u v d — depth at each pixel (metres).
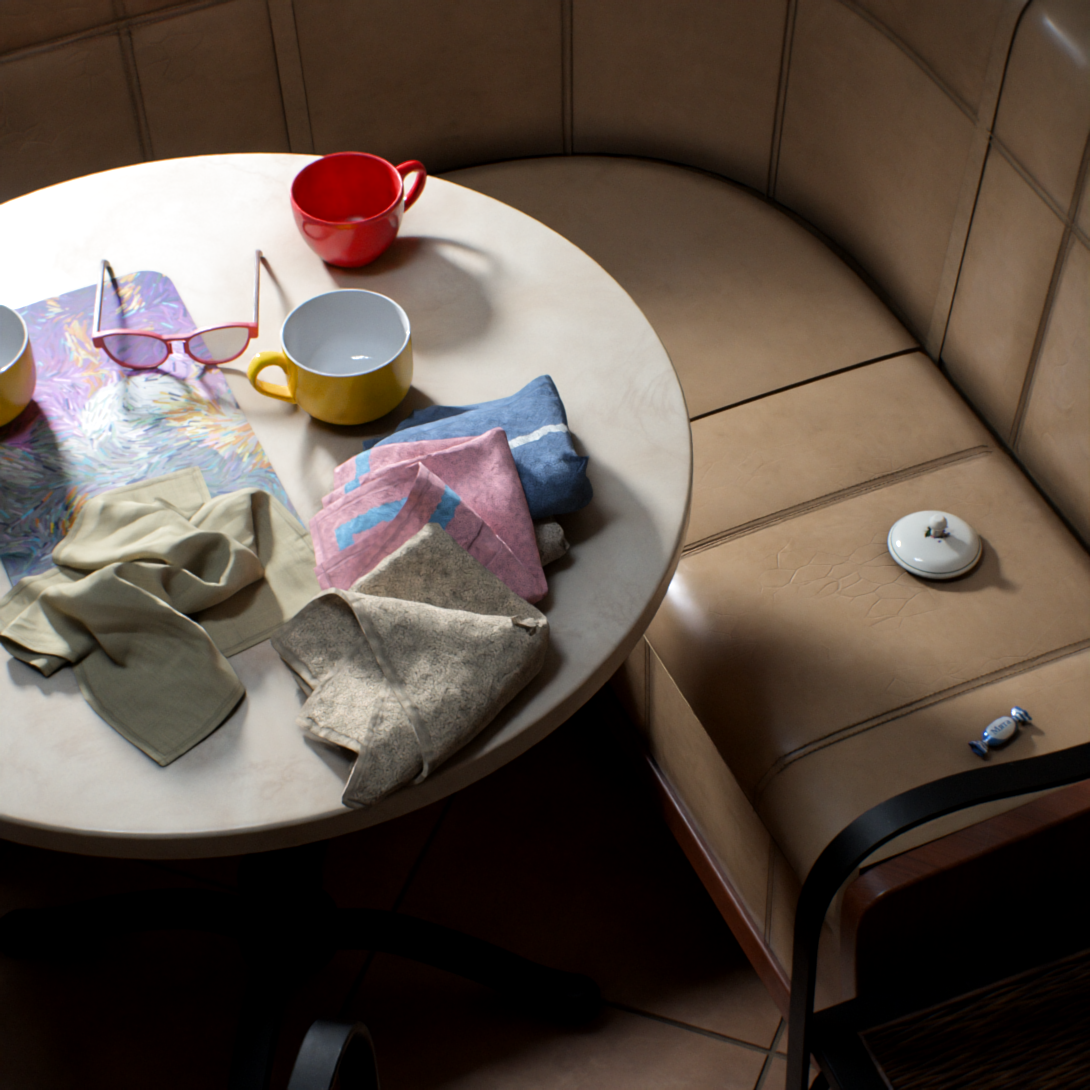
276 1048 2.739
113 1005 2.780
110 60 2.749
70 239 2.453
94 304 2.388
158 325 2.367
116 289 2.401
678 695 2.599
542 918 2.838
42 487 2.237
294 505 2.217
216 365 2.330
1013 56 2.498
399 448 2.162
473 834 2.914
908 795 2.045
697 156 2.961
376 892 2.866
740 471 2.625
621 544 2.177
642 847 2.896
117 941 2.834
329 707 2.044
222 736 2.055
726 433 2.662
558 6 2.883
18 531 2.204
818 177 2.855
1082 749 2.091
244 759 2.039
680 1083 2.697
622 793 2.946
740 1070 2.705
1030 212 2.530
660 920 2.831
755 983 2.775
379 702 2.020
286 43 2.819
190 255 2.433
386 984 2.787
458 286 2.394
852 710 2.426
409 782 2.010
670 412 2.278
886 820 2.036
